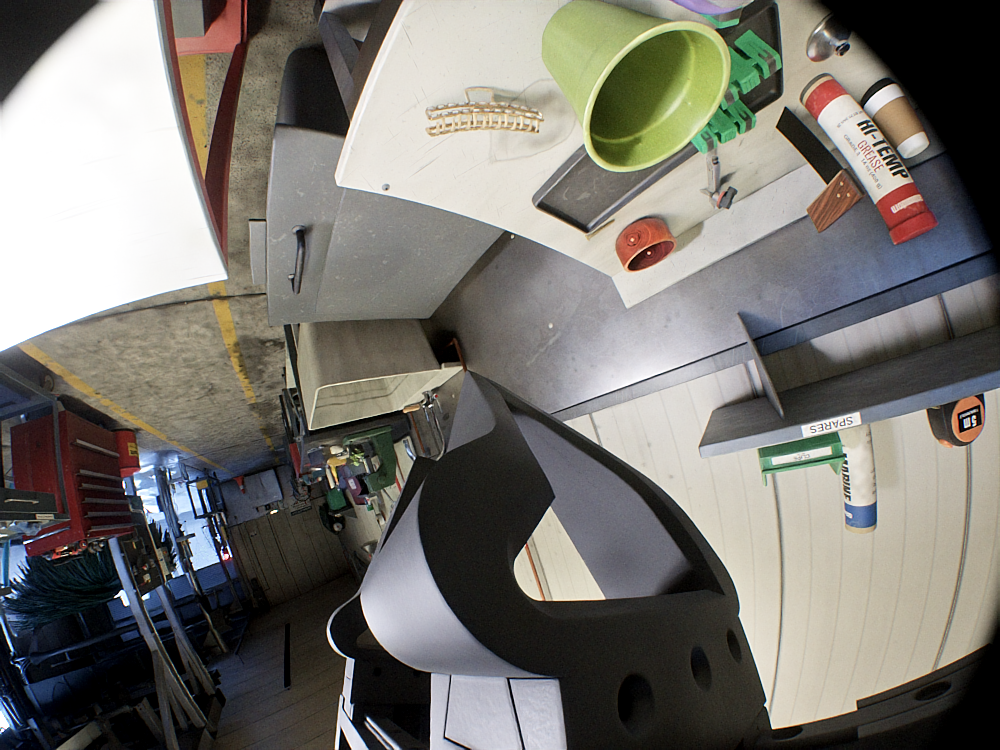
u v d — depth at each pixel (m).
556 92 0.150
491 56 0.114
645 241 0.363
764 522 0.439
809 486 0.355
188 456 3.070
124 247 0.122
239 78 0.216
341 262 0.540
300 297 0.604
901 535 0.195
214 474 4.459
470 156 0.211
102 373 1.004
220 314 1.210
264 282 0.500
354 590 5.870
